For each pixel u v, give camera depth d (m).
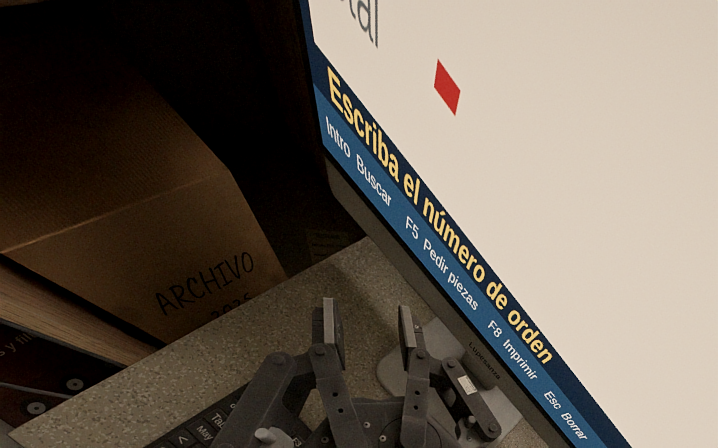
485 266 0.165
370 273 0.317
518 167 0.116
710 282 0.100
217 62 0.425
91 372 0.385
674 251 0.101
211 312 0.385
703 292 0.104
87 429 0.220
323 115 0.167
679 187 0.089
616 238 0.110
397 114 0.135
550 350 0.177
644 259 0.109
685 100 0.077
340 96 0.150
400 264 0.227
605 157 0.096
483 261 0.163
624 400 0.165
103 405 0.225
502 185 0.126
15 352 0.361
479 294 0.185
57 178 0.230
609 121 0.089
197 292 0.349
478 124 0.115
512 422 0.352
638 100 0.082
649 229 0.102
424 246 0.188
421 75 0.116
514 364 0.212
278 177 0.543
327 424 0.098
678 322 0.116
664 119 0.082
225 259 0.342
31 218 0.221
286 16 0.369
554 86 0.092
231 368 0.259
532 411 0.249
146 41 0.368
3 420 0.351
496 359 0.225
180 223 0.281
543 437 0.268
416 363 0.122
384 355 0.313
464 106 0.114
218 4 0.386
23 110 0.227
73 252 0.242
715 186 0.084
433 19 0.101
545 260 0.137
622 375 0.154
